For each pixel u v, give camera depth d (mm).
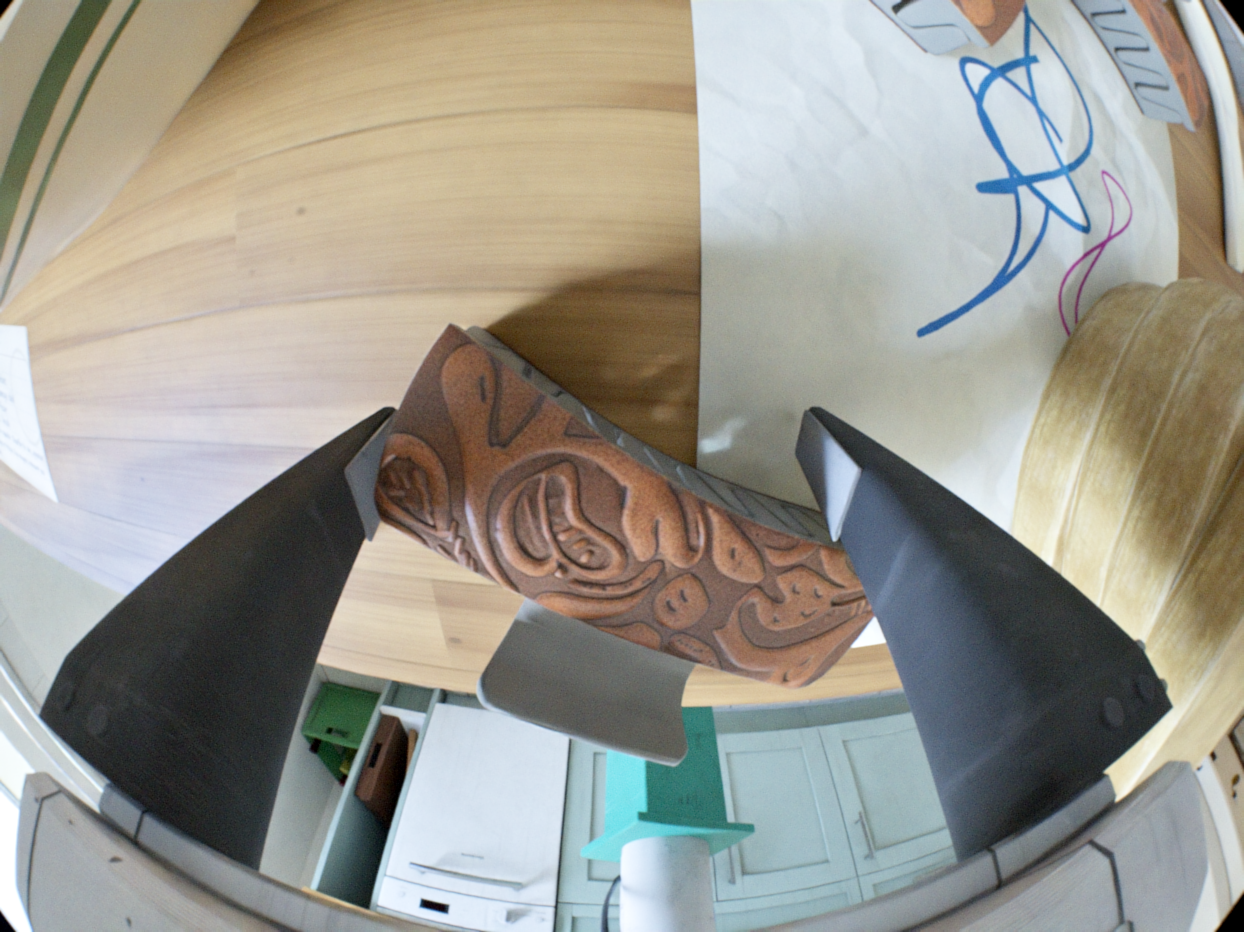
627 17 76
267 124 82
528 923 783
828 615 98
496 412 80
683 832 388
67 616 472
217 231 94
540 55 81
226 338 108
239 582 51
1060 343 103
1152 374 64
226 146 83
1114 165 72
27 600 356
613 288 105
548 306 107
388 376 114
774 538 91
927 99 78
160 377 112
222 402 117
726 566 91
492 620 149
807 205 94
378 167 91
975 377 110
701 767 476
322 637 68
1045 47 59
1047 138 75
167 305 102
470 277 104
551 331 110
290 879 1004
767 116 85
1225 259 68
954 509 68
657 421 119
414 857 906
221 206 91
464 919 765
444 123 87
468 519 86
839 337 108
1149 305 69
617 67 82
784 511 113
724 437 119
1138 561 62
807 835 1029
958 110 78
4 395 108
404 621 151
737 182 93
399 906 757
